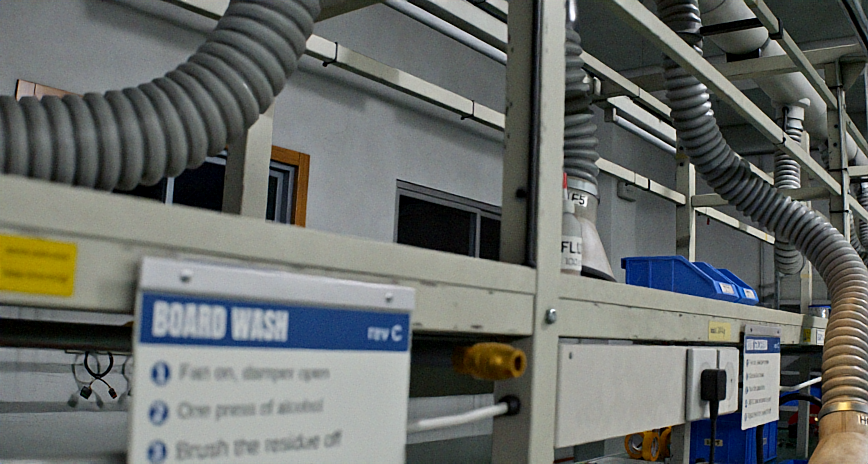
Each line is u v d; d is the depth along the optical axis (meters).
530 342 0.643
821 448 1.150
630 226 6.603
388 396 0.495
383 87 4.647
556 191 0.677
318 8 0.728
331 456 0.454
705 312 0.962
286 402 0.429
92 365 3.150
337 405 0.460
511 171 0.676
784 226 1.506
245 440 0.406
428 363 0.585
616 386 0.755
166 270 0.372
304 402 0.440
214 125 0.647
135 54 3.360
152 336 0.366
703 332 0.958
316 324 0.450
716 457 2.808
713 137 1.505
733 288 1.210
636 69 6.342
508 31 0.696
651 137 2.521
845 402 1.174
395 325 0.503
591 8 5.216
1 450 2.811
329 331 0.457
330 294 0.457
